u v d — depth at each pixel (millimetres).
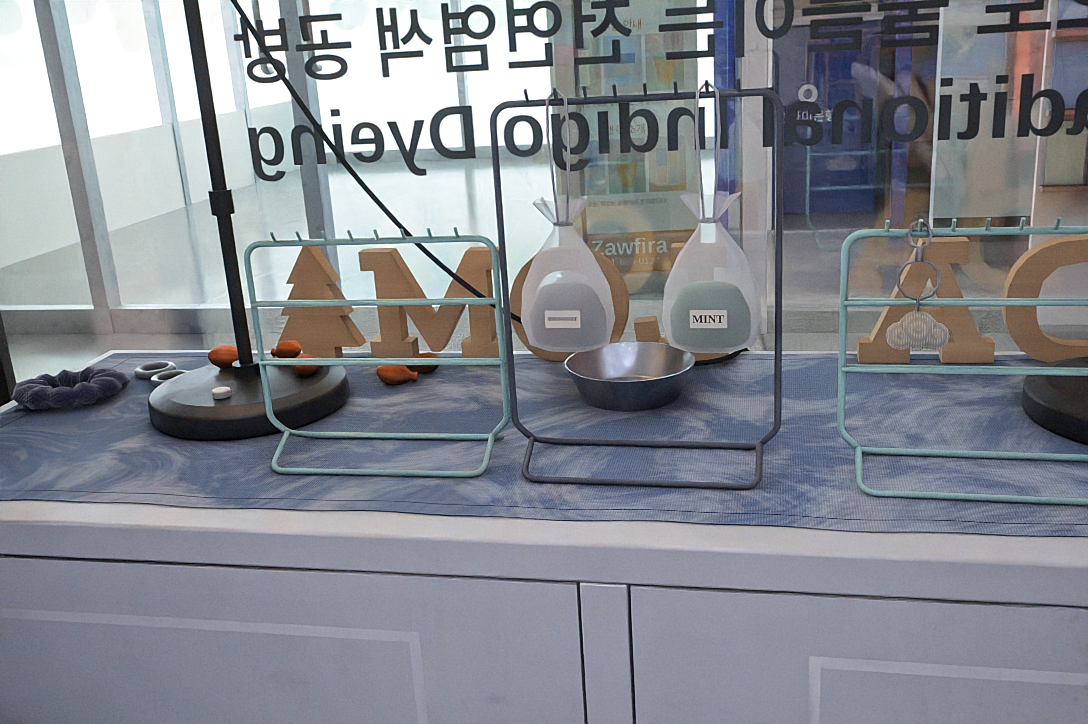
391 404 922
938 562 614
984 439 769
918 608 626
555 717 702
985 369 682
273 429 867
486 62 1065
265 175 1150
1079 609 608
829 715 657
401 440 839
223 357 958
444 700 716
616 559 655
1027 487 691
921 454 746
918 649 634
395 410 907
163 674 756
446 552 679
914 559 616
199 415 860
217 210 880
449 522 696
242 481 781
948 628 626
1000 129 988
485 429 850
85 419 935
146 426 907
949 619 624
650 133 1054
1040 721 630
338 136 1120
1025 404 806
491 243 740
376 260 1017
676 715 682
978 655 627
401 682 716
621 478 744
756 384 913
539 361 1014
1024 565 604
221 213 881
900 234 670
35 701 788
